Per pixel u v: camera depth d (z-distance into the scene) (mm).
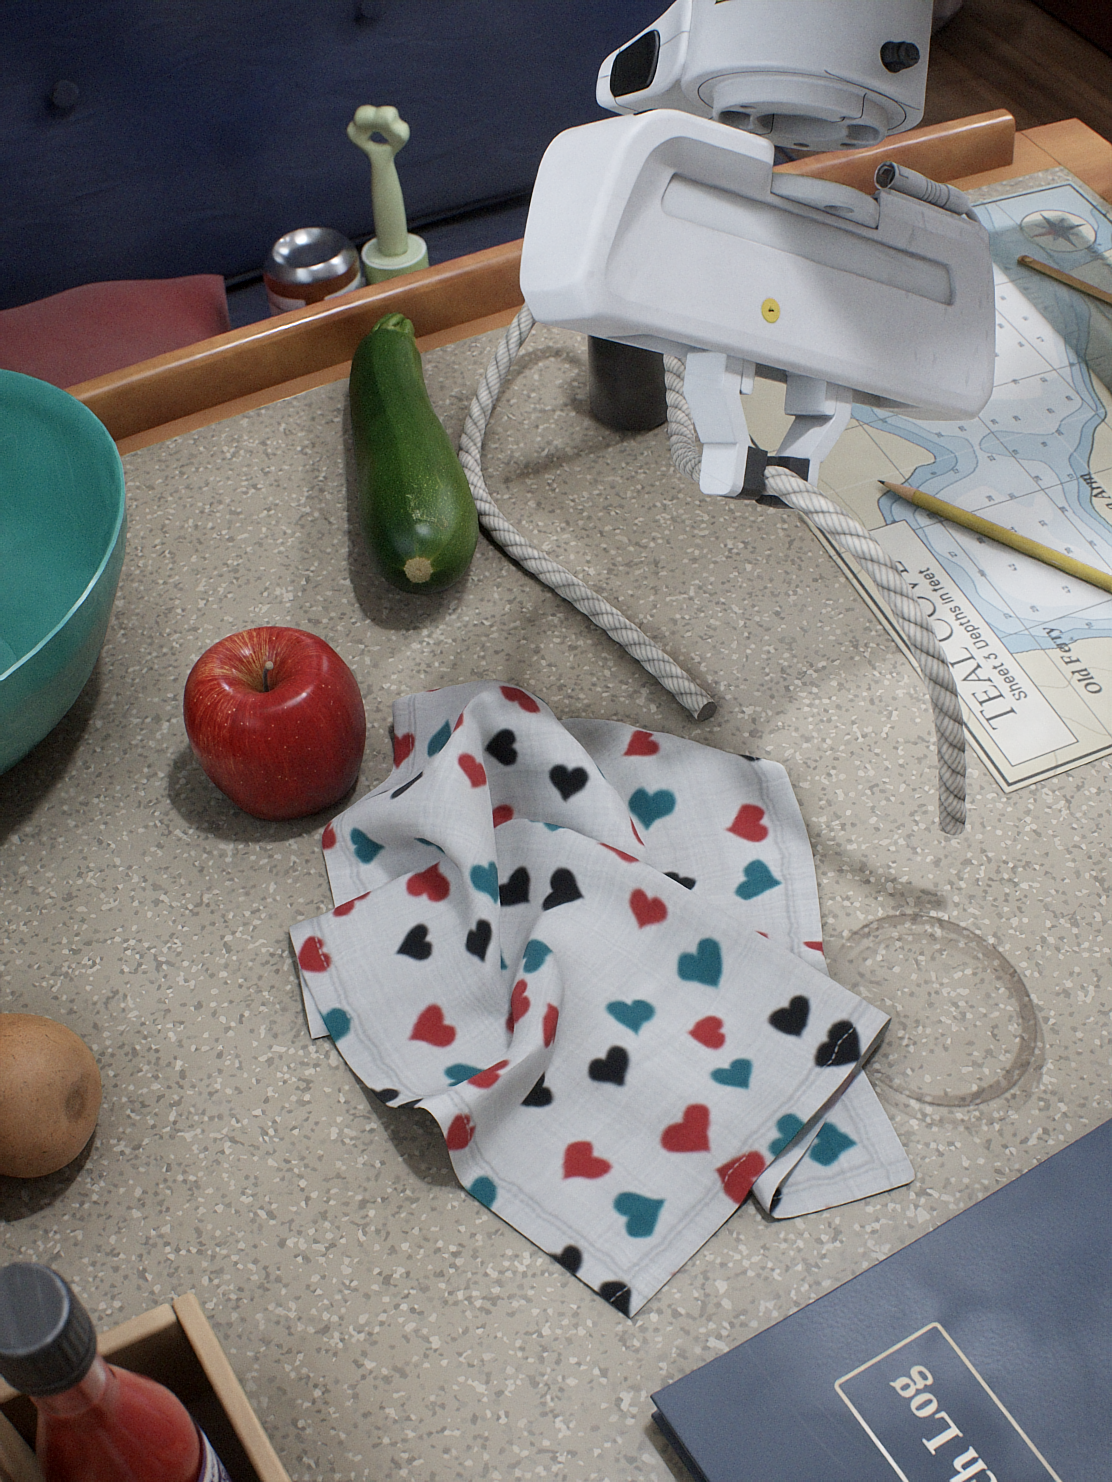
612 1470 589
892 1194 649
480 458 912
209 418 946
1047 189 1049
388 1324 627
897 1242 636
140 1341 562
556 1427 600
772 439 910
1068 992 698
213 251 1421
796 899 731
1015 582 838
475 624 839
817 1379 587
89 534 820
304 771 740
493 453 914
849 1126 665
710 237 626
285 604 854
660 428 920
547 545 869
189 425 943
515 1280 636
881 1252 634
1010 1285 603
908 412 721
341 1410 607
